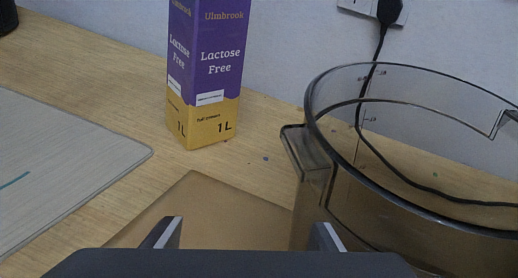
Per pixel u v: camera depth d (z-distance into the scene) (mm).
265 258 101
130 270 87
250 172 469
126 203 383
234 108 499
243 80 688
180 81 452
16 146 414
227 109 491
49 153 414
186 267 91
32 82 532
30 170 389
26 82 529
